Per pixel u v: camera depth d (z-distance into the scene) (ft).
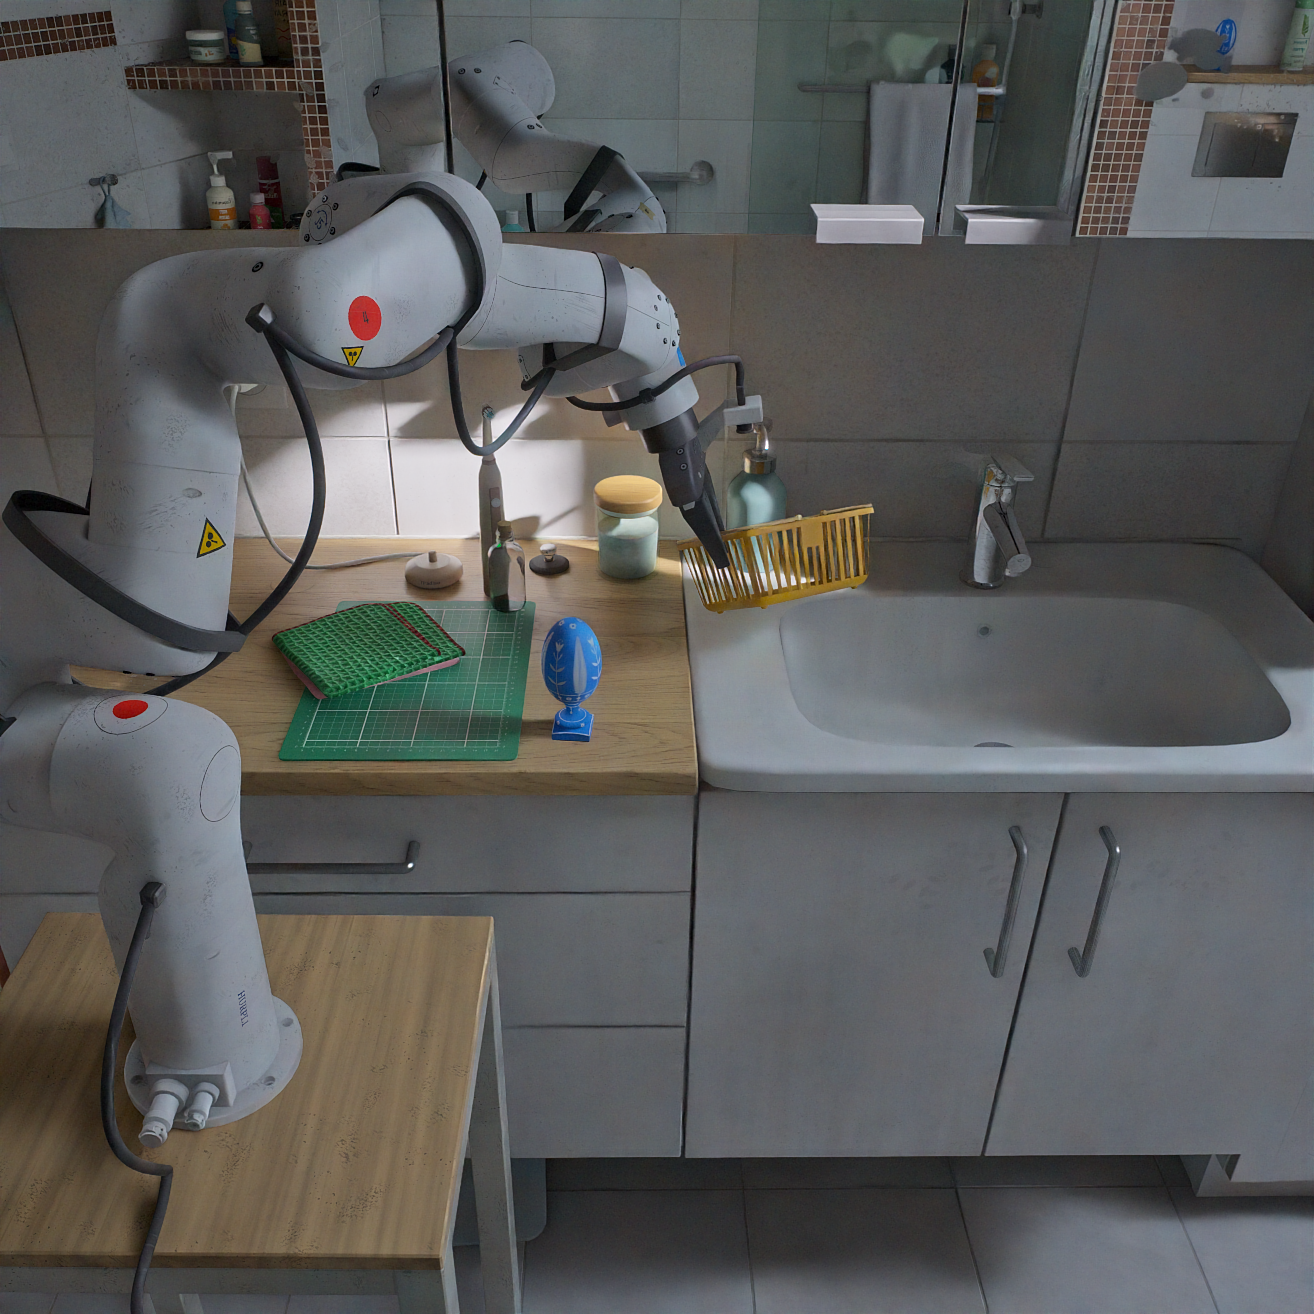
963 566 4.852
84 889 4.055
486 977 3.387
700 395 4.822
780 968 4.290
